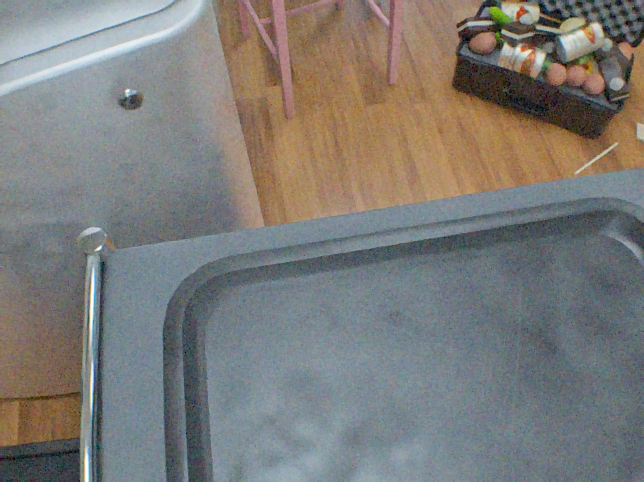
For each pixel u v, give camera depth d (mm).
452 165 1456
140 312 406
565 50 1345
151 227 667
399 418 347
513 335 374
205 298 384
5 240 588
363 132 1521
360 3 1802
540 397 352
